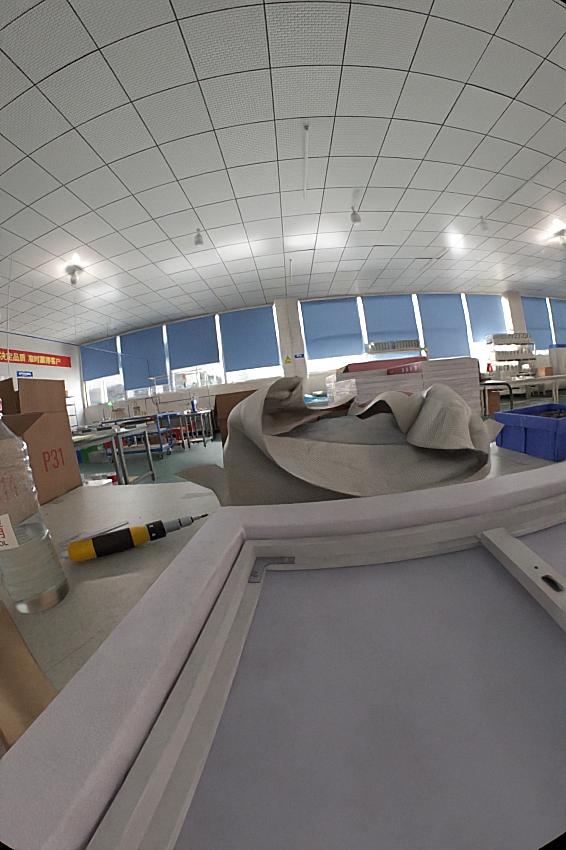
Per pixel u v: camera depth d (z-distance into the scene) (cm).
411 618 18.8
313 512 34.1
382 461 52.7
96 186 215.4
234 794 6.5
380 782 6.4
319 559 29.5
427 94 130.9
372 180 274.2
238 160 230.4
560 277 519.4
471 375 182.9
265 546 30.9
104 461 526.8
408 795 5.2
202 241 358.9
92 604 28.0
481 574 21.3
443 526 27.8
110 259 381.1
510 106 112.1
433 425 47.6
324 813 5.2
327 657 16.6
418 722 9.6
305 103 158.0
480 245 427.3
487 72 85.4
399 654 15.5
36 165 150.6
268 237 413.3
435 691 11.4
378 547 28.9
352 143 210.7
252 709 12.6
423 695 11.4
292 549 30.4
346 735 10.0
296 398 60.5
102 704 9.0
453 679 11.8
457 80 105.5
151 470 337.6
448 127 166.3
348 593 23.9
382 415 59.8
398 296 746.3
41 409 72.8
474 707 9.2
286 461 50.4
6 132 97.2
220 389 810.6
